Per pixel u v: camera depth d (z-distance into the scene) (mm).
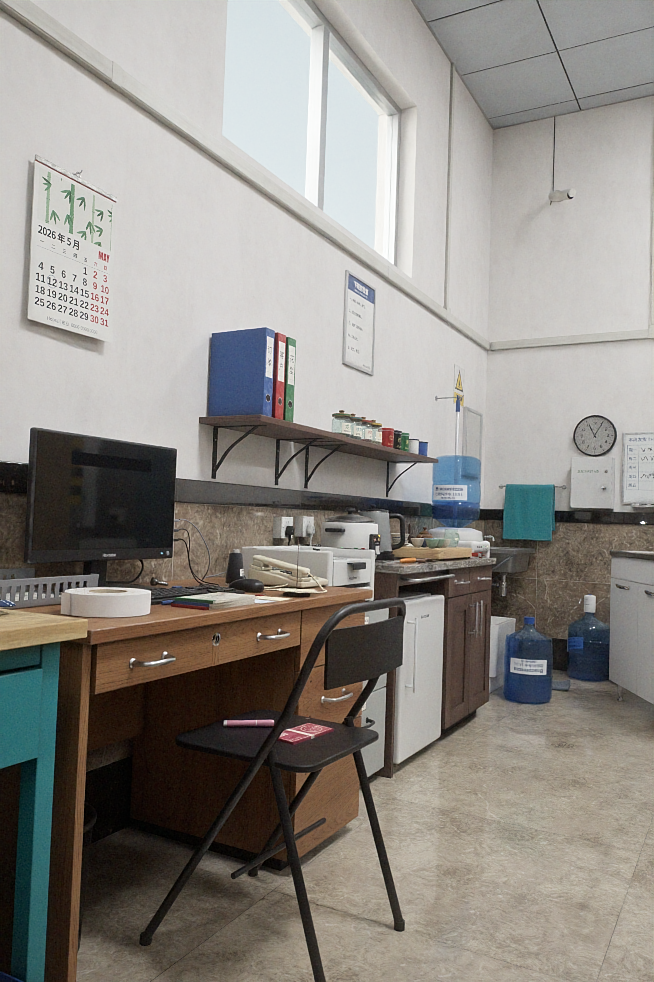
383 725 2908
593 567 5213
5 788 1511
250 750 1699
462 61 4903
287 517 3124
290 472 3259
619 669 4283
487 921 1893
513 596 5459
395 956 1726
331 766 2272
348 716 1951
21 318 2051
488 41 4692
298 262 3299
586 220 5375
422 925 1864
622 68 4920
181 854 2209
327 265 3524
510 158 5657
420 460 3978
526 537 5370
